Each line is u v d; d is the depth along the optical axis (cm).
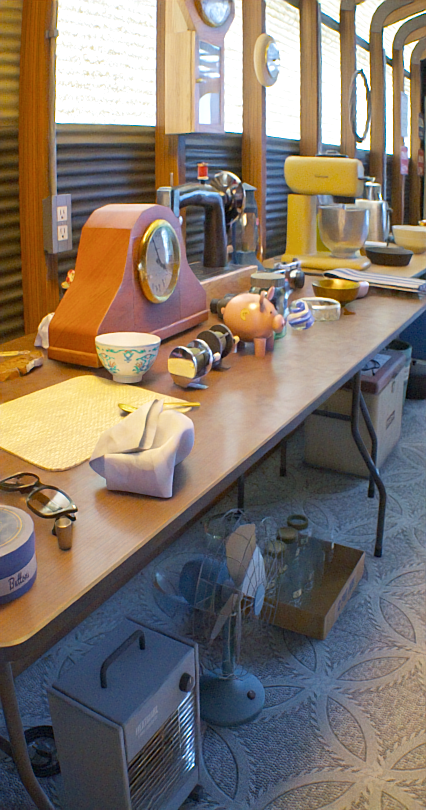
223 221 187.2
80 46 163.8
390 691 157.0
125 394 108.8
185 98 183.9
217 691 153.3
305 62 289.1
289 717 150.8
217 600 148.1
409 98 489.6
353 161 226.1
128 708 103.8
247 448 89.6
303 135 299.1
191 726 122.8
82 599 59.0
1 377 116.5
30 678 160.6
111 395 108.4
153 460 75.1
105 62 174.3
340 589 198.9
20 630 53.4
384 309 174.5
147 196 202.8
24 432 93.5
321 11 308.1
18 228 156.2
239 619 148.6
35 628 53.8
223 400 107.3
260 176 250.6
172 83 184.8
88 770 106.7
